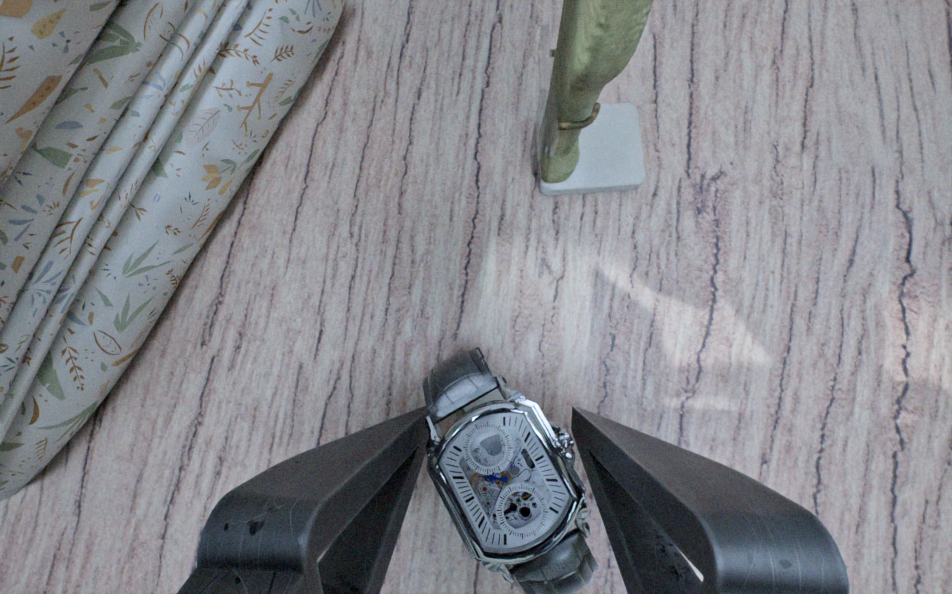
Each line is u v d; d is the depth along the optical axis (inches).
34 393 5.92
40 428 6.13
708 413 6.60
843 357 6.61
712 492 2.75
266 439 6.97
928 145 7.10
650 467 3.21
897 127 7.18
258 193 7.74
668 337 6.83
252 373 7.17
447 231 7.38
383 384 7.00
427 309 7.17
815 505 6.28
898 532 6.15
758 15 7.71
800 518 2.41
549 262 7.17
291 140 7.88
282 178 7.76
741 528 2.37
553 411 6.75
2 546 6.94
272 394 7.09
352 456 3.48
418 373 6.99
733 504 2.58
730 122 7.39
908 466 6.29
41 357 5.64
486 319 7.07
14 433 5.95
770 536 2.33
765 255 6.96
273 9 6.41
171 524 6.83
